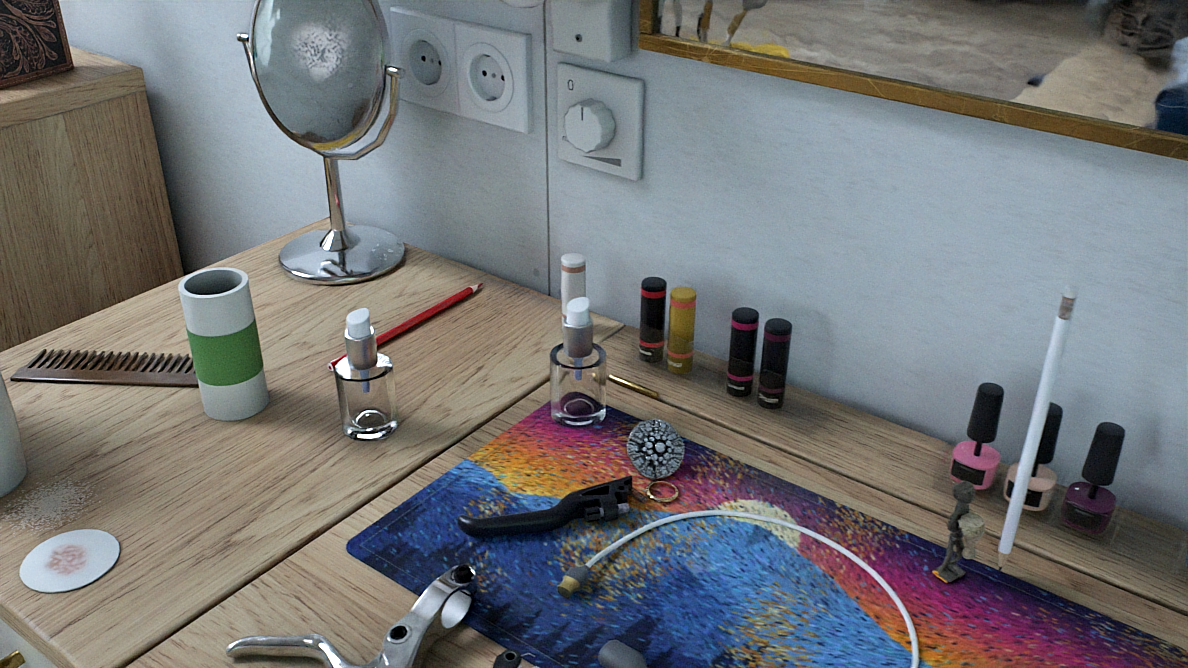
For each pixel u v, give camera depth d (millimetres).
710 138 793
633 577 636
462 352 861
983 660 582
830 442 758
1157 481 691
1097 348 679
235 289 737
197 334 743
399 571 640
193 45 1143
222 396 766
